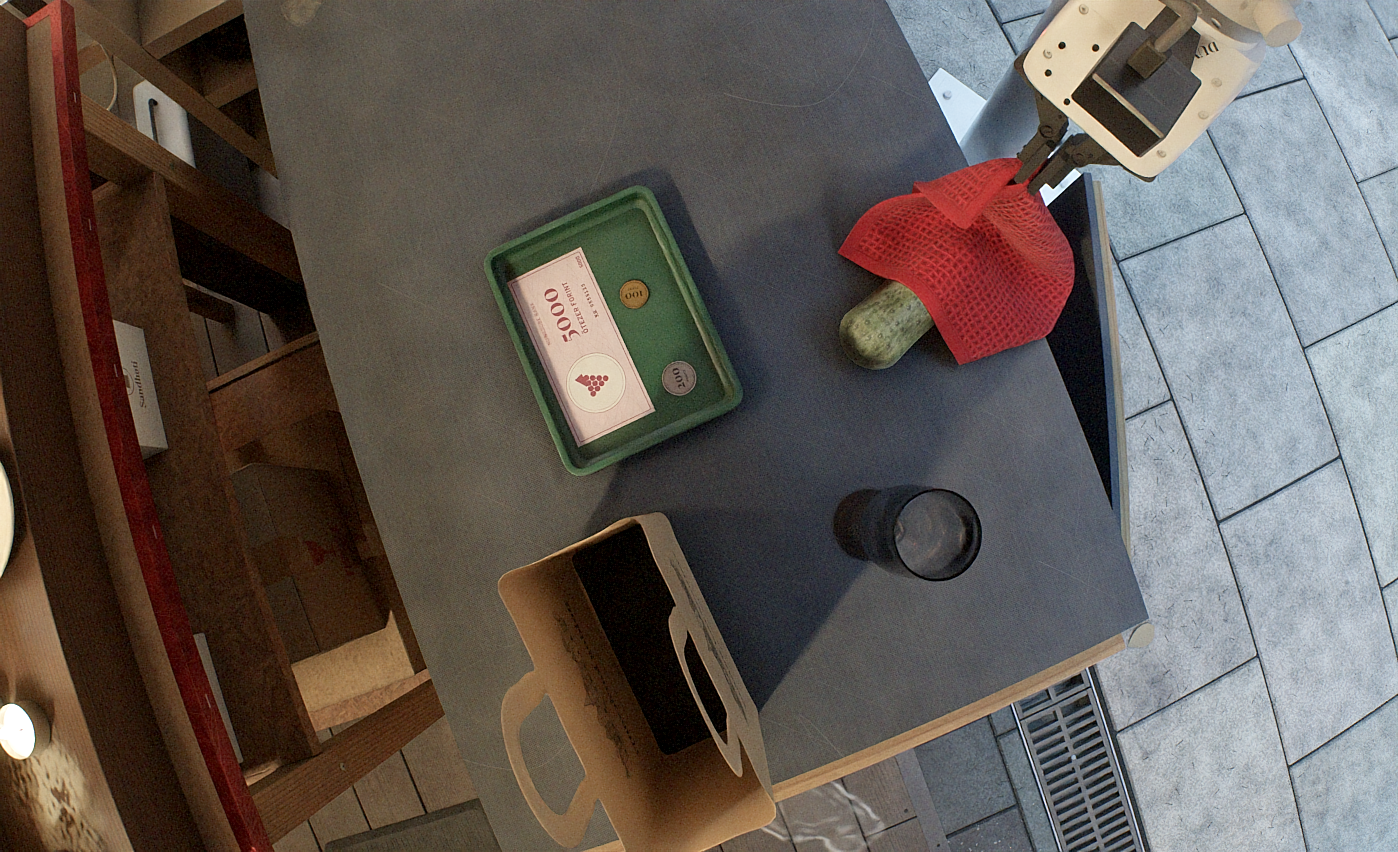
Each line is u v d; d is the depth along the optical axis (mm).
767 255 674
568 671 489
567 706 451
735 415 662
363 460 662
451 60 696
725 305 671
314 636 870
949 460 657
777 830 1491
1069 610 644
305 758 678
